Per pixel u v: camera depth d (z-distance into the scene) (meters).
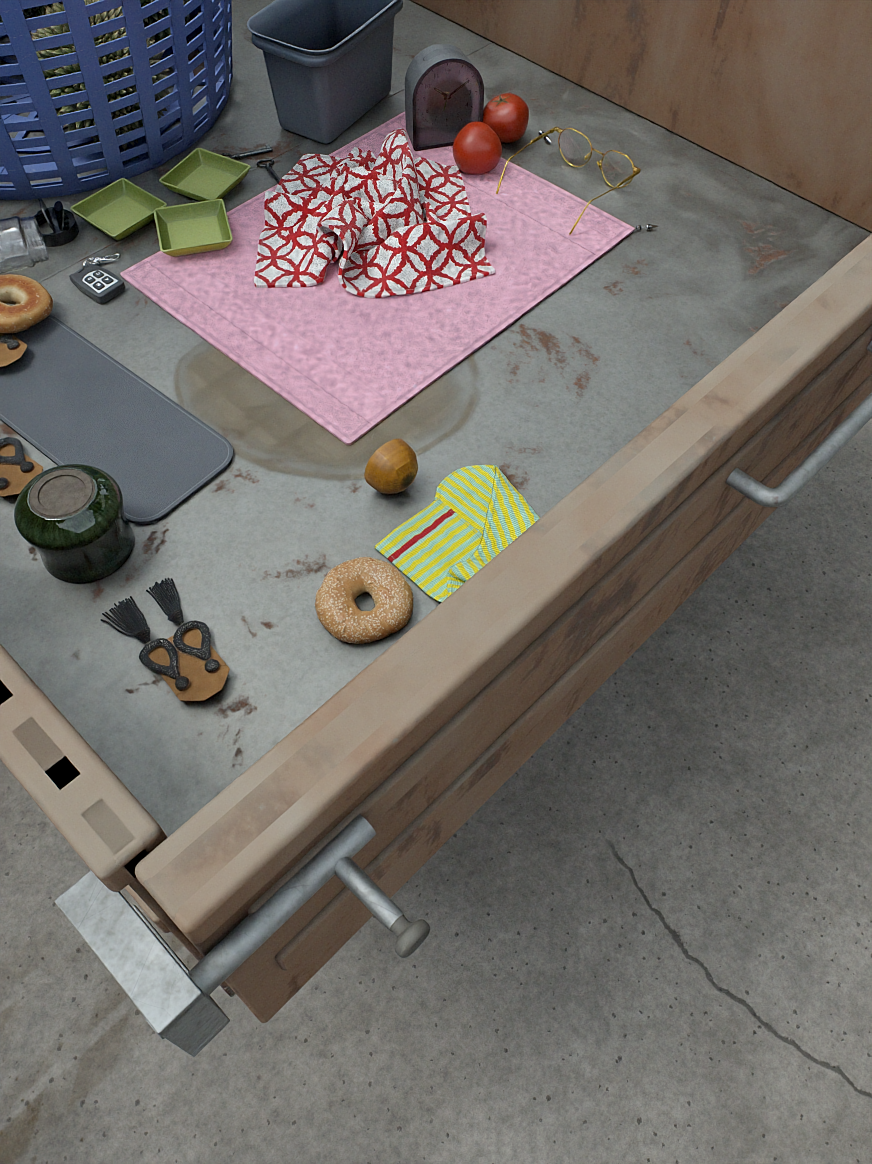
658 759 1.398
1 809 1.341
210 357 1.059
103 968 1.225
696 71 1.239
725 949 1.250
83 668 0.839
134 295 1.116
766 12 1.129
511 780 1.376
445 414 1.016
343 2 1.310
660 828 1.340
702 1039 1.189
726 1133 1.132
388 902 0.498
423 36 1.459
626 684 1.467
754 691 1.463
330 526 0.931
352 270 1.134
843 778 1.386
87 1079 1.154
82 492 0.847
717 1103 1.150
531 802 1.358
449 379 1.046
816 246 1.186
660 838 1.332
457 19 1.472
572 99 1.366
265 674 0.838
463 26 1.472
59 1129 1.124
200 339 1.076
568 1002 1.211
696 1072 1.168
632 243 1.184
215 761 0.792
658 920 1.269
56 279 1.130
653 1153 1.119
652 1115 1.141
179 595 0.883
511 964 1.235
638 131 1.323
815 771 1.391
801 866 1.313
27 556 0.905
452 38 1.457
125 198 1.211
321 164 1.253
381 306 1.105
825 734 1.425
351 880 0.504
